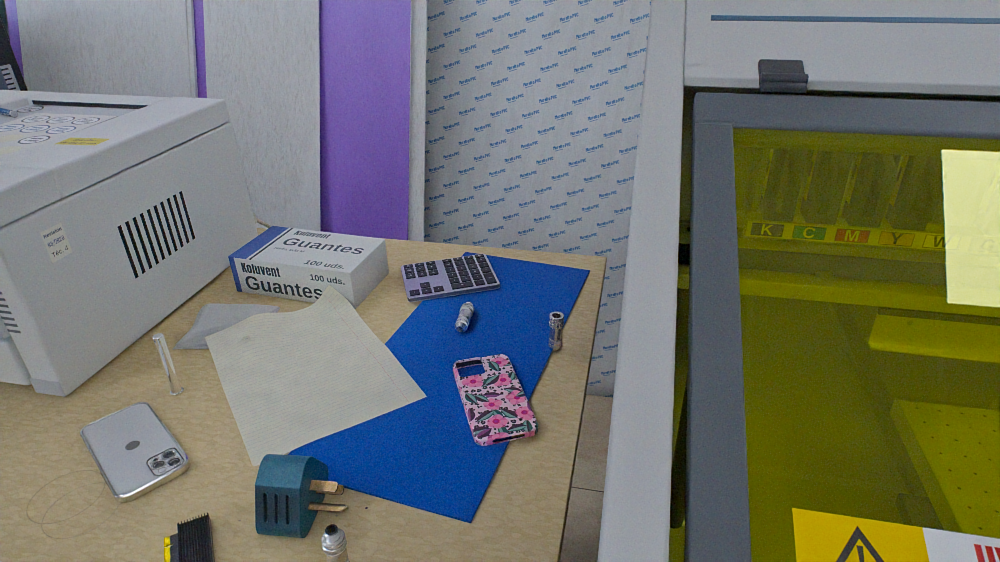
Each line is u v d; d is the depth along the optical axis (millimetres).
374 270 1012
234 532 613
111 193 824
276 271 975
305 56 1622
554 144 1760
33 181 716
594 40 1662
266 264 973
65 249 764
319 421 743
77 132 870
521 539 601
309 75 1629
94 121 960
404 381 806
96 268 811
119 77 1741
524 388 791
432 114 1808
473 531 610
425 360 845
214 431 737
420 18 1572
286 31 1620
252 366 842
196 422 751
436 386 797
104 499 651
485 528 613
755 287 613
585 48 1672
